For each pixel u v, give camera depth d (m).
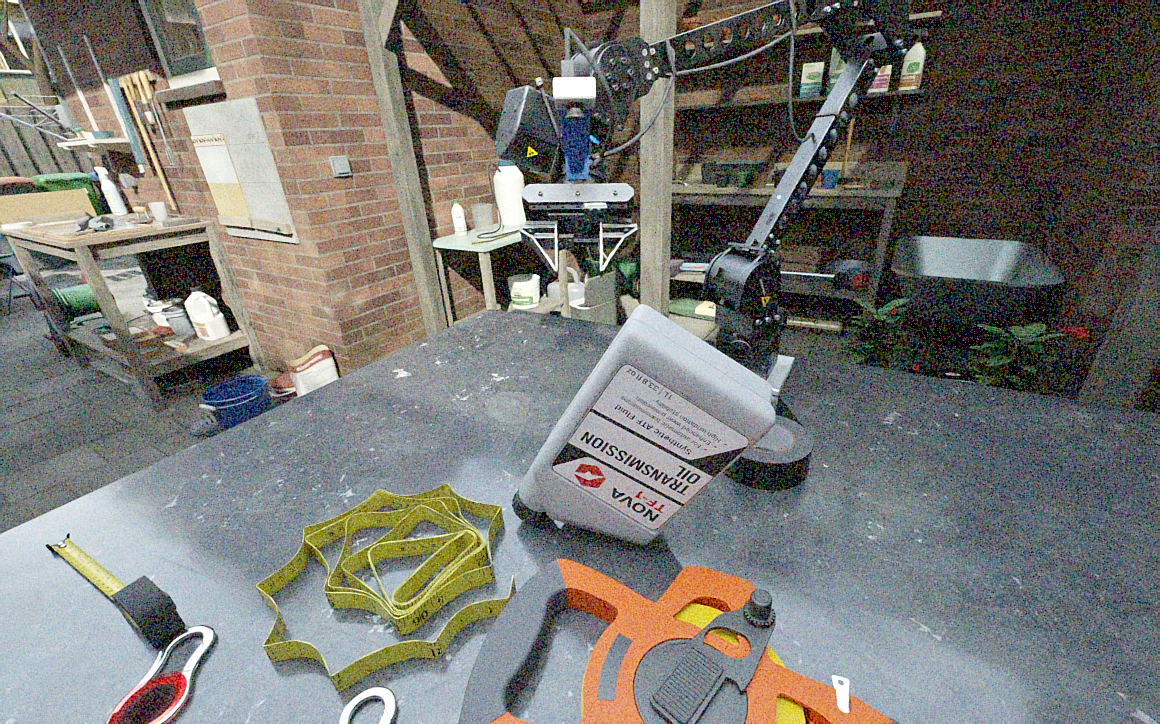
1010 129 2.483
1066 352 1.857
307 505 0.564
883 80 2.571
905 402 0.703
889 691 0.352
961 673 0.361
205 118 2.163
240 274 2.616
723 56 3.025
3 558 0.511
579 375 0.831
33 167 6.106
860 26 2.476
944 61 2.512
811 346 2.839
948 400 0.703
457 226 2.663
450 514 0.513
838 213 3.033
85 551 0.515
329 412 0.757
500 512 0.515
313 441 0.685
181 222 2.446
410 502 0.538
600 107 0.504
